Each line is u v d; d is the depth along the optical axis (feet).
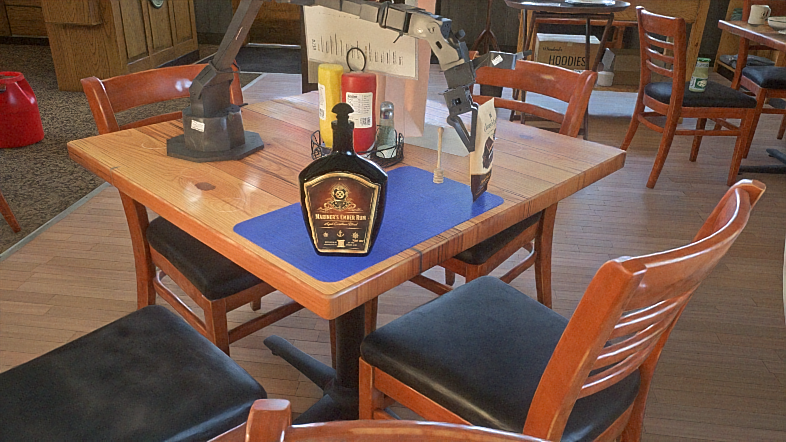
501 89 14.903
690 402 5.826
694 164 11.772
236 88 5.930
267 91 16.154
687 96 10.141
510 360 3.834
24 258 8.018
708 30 19.836
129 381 3.595
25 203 9.544
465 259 5.272
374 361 4.000
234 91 5.923
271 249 3.133
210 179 3.977
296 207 3.601
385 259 3.075
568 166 4.330
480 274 5.310
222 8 21.508
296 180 3.991
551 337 4.058
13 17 20.680
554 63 14.371
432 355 3.871
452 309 4.334
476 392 3.591
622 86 14.286
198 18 21.761
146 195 3.813
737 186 3.274
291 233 3.299
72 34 15.069
